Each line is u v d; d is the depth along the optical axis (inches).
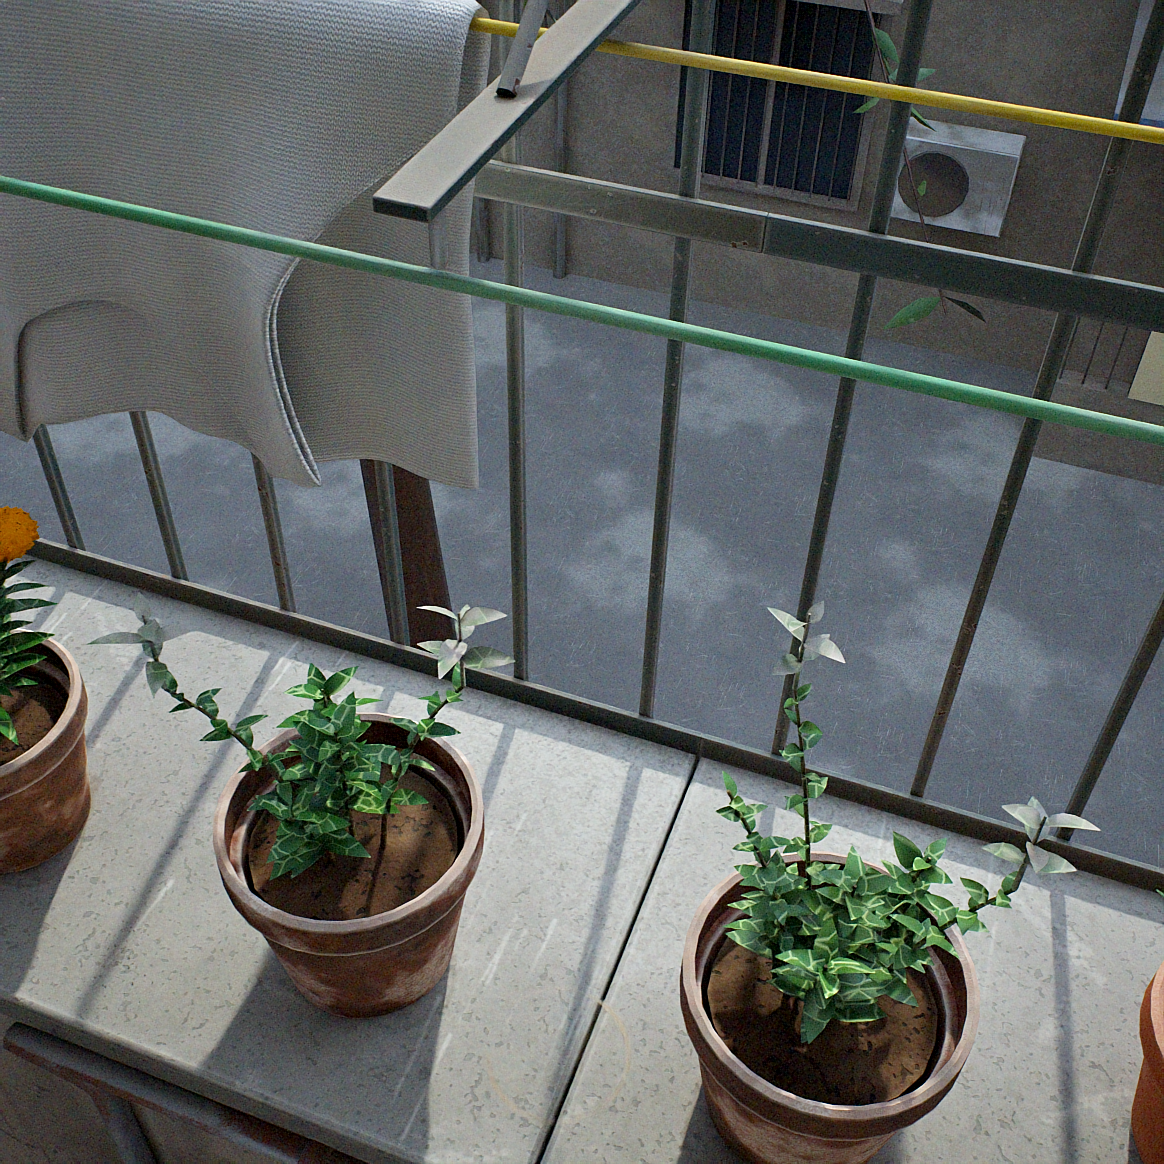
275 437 29.41
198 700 28.34
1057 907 38.01
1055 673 264.79
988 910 37.90
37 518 293.66
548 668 263.23
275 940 31.23
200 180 25.52
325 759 30.91
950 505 302.88
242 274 26.16
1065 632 273.37
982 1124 33.31
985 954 36.85
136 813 39.83
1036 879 38.70
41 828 37.27
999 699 259.38
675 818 40.77
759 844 25.72
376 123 23.38
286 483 304.26
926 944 25.44
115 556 285.00
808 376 339.98
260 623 45.70
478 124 17.73
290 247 18.33
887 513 300.38
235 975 35.95
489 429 320.84
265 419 29.49
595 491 304.21
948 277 28.44
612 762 41.61
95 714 42.66
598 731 42.53
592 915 37.53
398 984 33.81
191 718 42.61
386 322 29.44
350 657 44.72
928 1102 27.93
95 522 293.04
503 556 287.31
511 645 267.69
